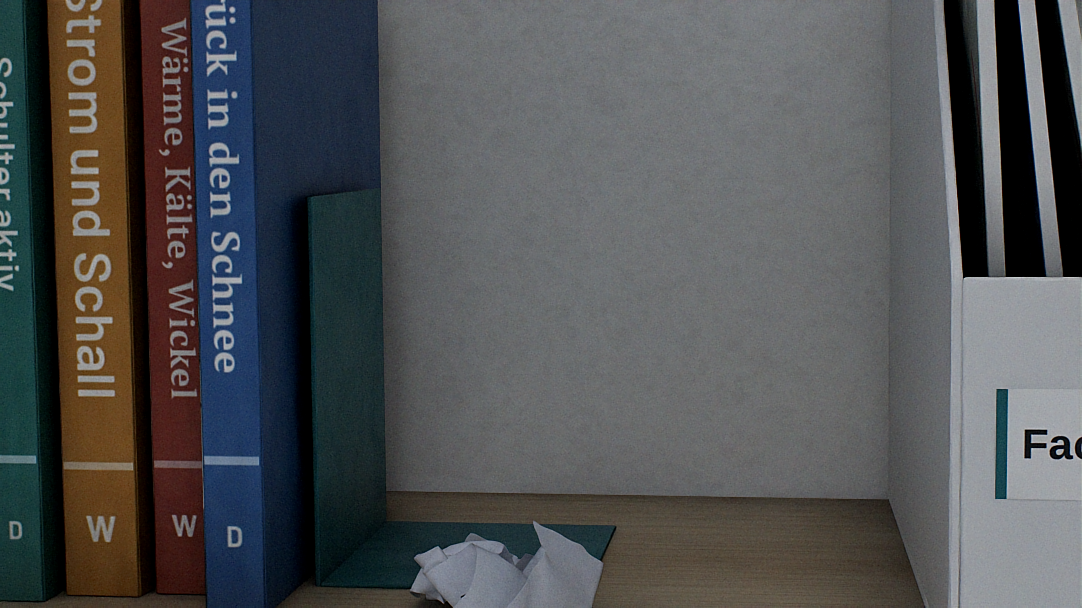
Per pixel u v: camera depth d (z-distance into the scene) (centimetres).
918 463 60.2
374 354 69.1
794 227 75.3
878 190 74.7
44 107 59.5
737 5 74.8
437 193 77.2
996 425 49.6
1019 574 50.0
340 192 66.8
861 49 74.3
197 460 60.0
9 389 59.2
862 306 75.2
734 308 75.9
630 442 77.0
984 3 51.0
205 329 57.0
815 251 75.2
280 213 59.0
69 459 60.1
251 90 56.2
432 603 59.1
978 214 53.2
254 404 57.0
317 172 63.6
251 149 56.3
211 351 57.1
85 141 59.0
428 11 76.5
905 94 66.0
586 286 76.7
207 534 57.6
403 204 77.4
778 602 58.8
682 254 76.0
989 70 51.1
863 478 75.8
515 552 65.6
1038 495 49.7
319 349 61.2
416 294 77.7
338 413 63.7
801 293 75.5
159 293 59.7
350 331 65.4
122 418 59.7
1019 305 49.3
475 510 73.8
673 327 76.3
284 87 59.5
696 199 75.7
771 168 75.2
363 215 67.3
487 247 77.1
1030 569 49.9
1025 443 49.6
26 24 58.1
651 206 76.0
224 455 57.3
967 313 49.5
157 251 59.5
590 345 76.9
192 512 60.2
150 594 60.6
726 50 75.0
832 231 75.1
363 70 70.3
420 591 57.9
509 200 76.8
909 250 64.1
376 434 69.5
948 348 50.4
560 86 76.1
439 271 77.5
